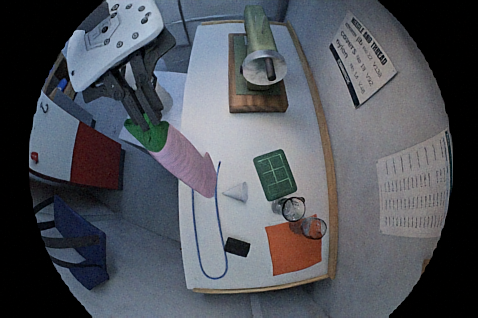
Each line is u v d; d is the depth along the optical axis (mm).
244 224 596
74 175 713
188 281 539
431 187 155
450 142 71
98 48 70
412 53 126
